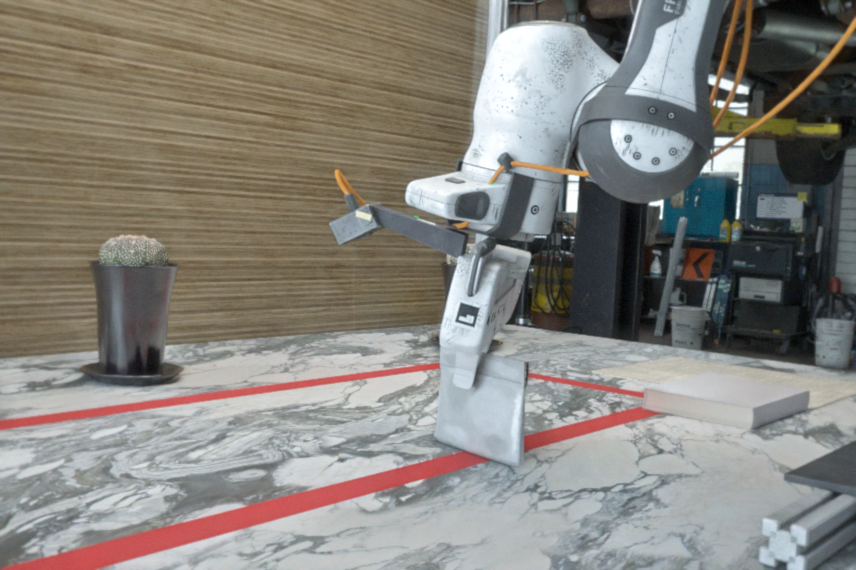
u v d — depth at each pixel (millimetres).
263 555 588
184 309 1452
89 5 1293
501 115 809
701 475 839
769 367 1553
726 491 792
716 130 5765
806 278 8637
